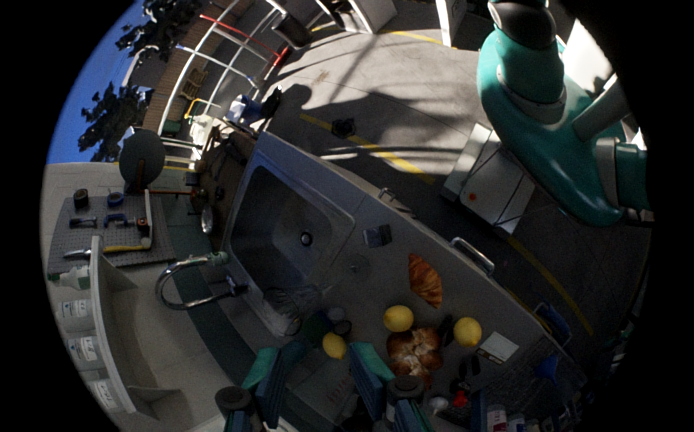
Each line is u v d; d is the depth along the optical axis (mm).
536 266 825
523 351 252
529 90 150
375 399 53
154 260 481
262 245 819
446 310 352
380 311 420
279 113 1720
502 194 778
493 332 297
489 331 304
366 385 63
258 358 74
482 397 283
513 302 282
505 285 935
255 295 620
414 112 1159
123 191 561
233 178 691
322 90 1482
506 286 931
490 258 991
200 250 733
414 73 1120
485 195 824
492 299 306
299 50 1612
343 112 1401
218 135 697
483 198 830
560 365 230
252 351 502
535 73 115
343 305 462
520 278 883
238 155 634
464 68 938
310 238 779
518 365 345
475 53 861
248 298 642
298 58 1615
